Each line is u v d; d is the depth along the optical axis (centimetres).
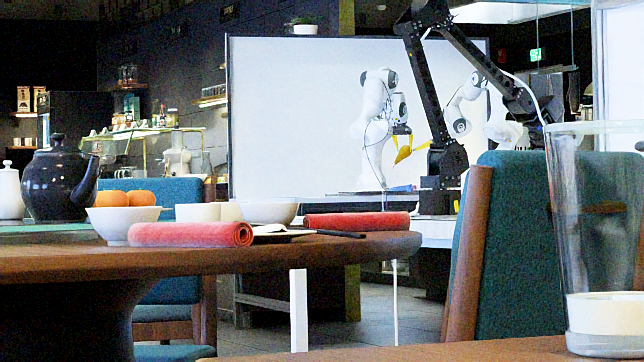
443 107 968.9
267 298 863.2
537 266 185.8
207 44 1208.5
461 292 177.3
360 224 272.9
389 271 1330.8
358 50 949.9
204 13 1214.3
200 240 208.2
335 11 962.3
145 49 1378.4
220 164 1182.7
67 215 241.9
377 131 821.1
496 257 179.5
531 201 182.9
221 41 1175.5
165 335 499.0
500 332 182.2
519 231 182.0
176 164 1156.9
